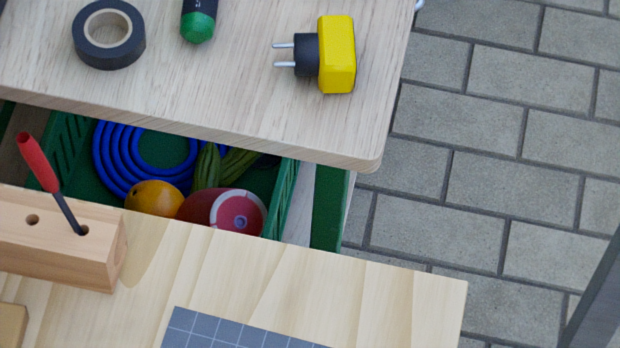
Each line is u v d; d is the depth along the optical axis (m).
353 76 1.138
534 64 2.150
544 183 2.046
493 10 2.197
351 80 1.140
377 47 1.184
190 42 1.179
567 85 2.133
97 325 1.071
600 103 2.119
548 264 1.980
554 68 2.148
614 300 1.117
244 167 1.793
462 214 2.016
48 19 1.186
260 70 1.168
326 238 1.368
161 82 1.158
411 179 2.041
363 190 2.029
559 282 1.967
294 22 1.193
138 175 1.800
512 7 2.201
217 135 1.147
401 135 2.081
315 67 1.140
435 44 2.161
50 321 1.071
